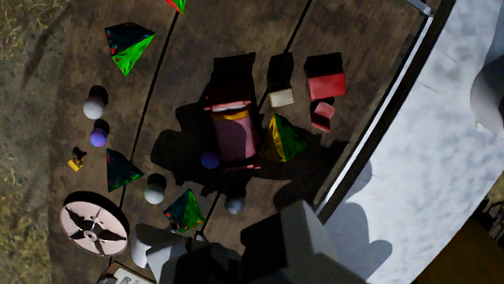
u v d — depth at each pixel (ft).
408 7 1.708
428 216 2.415
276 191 2.253
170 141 2.044
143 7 1.658
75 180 2.155
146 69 1.824
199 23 1.723
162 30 1.727
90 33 1.697
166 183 2.188
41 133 4.856
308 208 0.220
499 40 1.749
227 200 2.155
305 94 1.941
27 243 6.112
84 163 2.092
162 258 1.443
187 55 1.802
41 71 4.367
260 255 0.191
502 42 1.755
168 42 1.764
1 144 4.906
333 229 2.393
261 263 0.185
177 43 1.767
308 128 2.044
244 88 1.763
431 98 1.935
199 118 1.982
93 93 1.868
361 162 2.212
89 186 2.182
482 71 1.834
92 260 2.556
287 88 1.668
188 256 0.228
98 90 1.861
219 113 1.720
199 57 1.812
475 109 1.933
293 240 0.186
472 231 5.003
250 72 1.867
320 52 1.828
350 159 4.795
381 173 2.179
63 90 1.843
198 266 0.213
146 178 2.164
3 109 4.595
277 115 1.996
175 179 2.175
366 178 2.190
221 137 1.755
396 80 4.254
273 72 1.873
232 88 1.776
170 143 2.050
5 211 5.662
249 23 1.738
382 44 1.812
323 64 1.861
